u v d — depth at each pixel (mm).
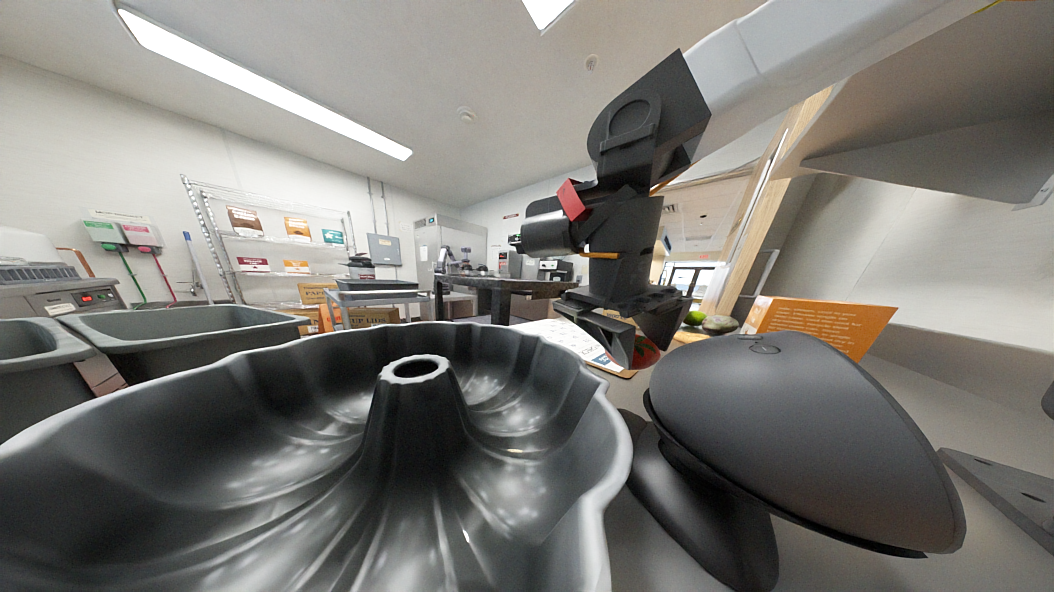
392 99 1233
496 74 1047
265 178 1794
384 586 83
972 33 214
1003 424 216
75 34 956
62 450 70
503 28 851
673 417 108
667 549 101
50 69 1145
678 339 469
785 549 103
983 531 115
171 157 1469
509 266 2380
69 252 1310
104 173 1324
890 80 266
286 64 1050
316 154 1881
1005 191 322
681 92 116
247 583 82
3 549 60
